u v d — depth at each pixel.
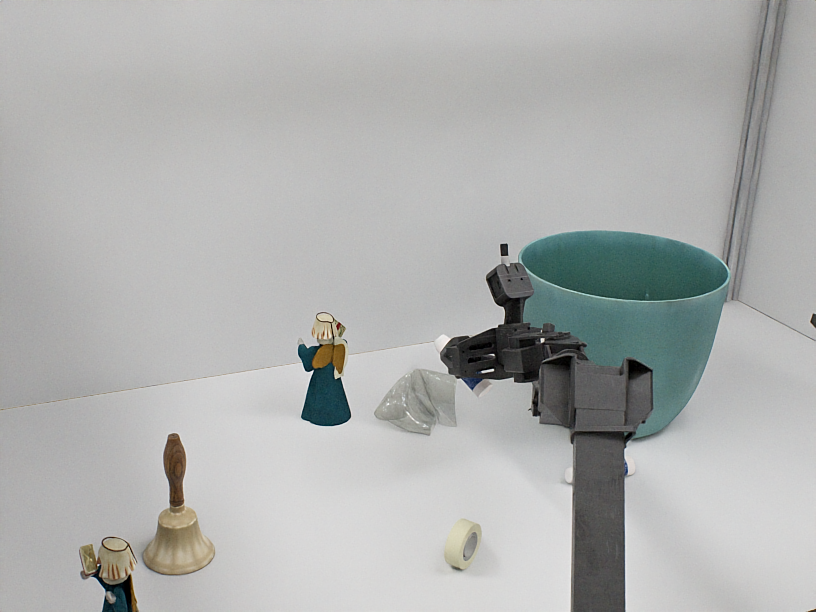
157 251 1.597
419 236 1.777
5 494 1.378
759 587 1.254
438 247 1.800
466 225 1.808
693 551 1.316
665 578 1.264
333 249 1.719
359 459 1.489
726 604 1.223
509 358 1.308
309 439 1.536
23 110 1.448
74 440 1.510
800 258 1.933
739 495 1.438
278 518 1.350
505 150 1.787
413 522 1.352
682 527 1.363
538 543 1.320
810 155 1.880
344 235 1.718
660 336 1.445
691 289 1.644
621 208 1.932
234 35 1.530
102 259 1.567
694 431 1.598
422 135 1.712
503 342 1.346
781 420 1.640
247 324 1.703
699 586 1.252
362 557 1.281
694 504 1.414
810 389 1.743
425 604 1.204
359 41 1.611
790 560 1.306
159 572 1.237
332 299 1.751
